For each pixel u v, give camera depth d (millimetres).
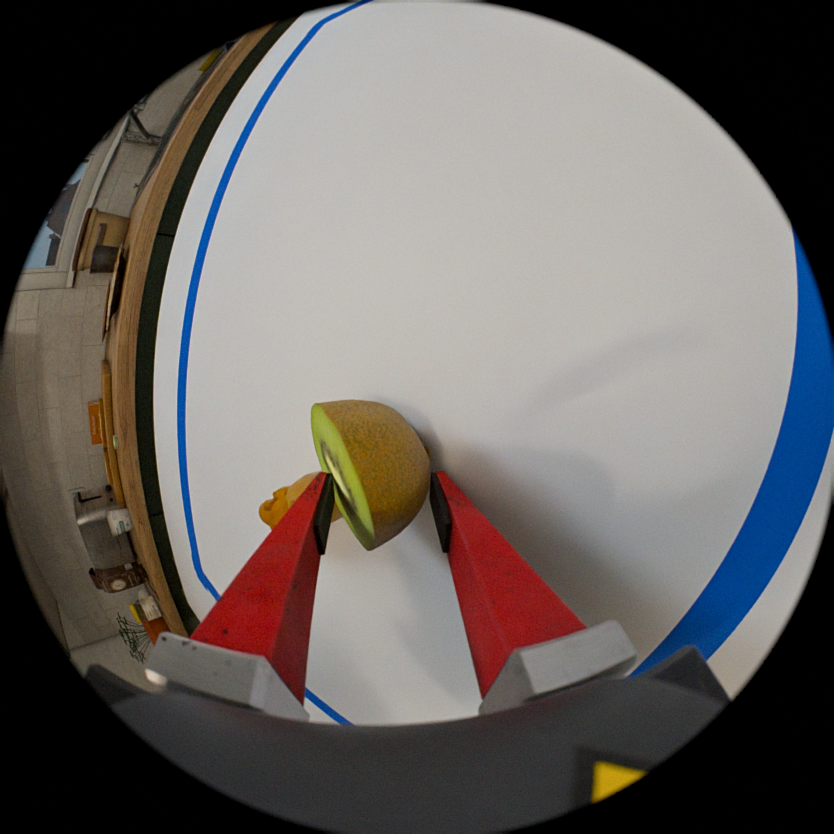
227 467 233
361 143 131
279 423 183
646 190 70
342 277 145
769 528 56
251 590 55
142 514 467
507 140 93
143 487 492
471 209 108
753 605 56
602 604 96
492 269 108
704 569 73
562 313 97
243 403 205
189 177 350
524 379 107
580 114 73
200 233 252
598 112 69
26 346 356
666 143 58
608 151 73
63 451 568
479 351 115
